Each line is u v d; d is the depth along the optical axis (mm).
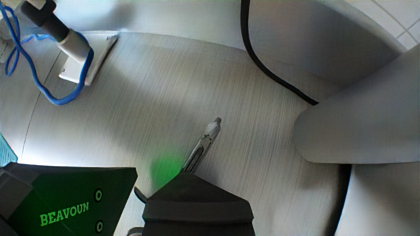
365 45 82
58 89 158
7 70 184
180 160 133
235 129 139
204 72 154
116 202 78
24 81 169
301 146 121
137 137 139
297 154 131
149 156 134
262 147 134
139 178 129
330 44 103
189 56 159
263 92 147
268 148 134
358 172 100
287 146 133
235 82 150
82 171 53
